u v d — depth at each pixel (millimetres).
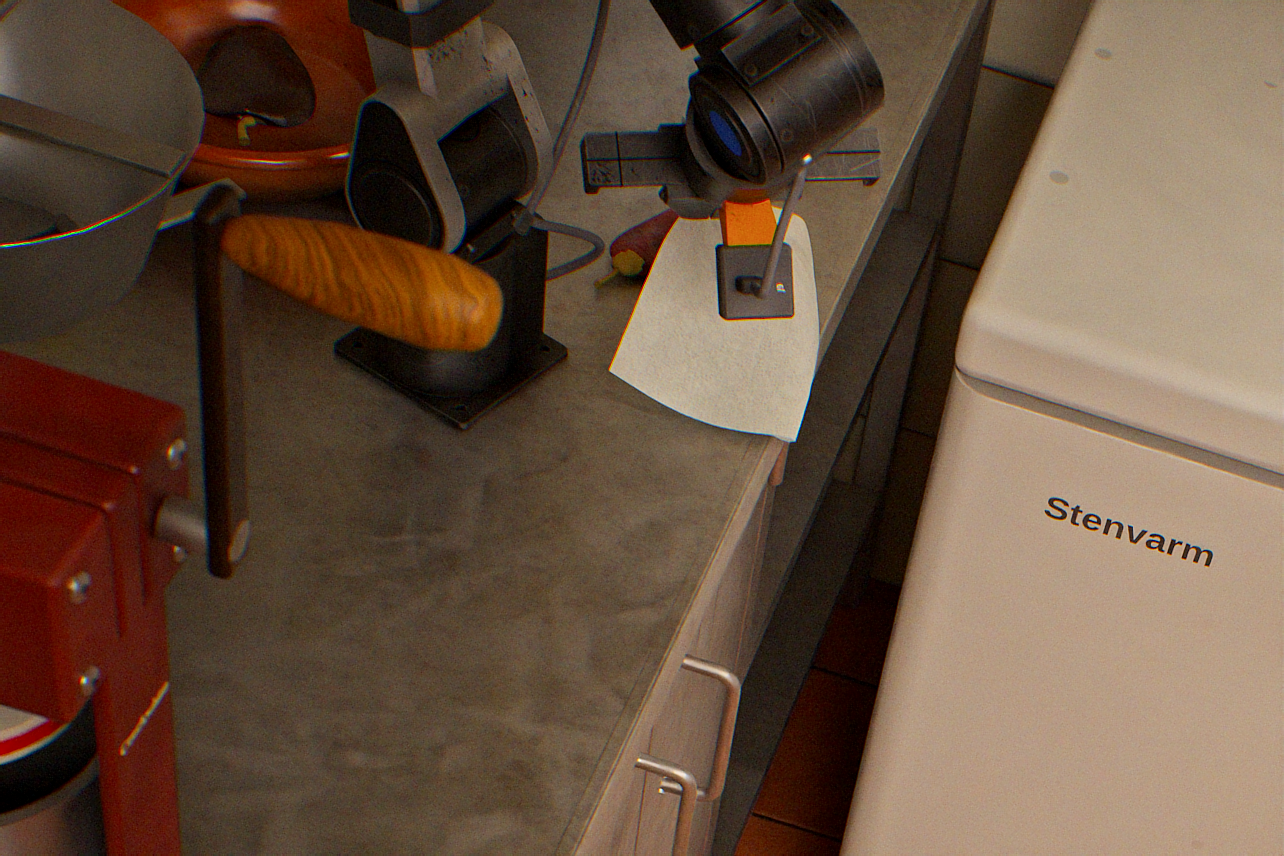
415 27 1218
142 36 1236
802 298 1436
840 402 2061
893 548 2596
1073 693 1796
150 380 1338
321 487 1315
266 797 1180
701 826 1849
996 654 1784
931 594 1758
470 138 1280
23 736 840
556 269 1424
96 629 796
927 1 1729
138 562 814
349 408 1356
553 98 1569
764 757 2230
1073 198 1671
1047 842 1913
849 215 1558
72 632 778
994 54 2169
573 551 1325
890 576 2624
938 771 1882
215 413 772
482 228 1300
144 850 904
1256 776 1818
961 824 1918
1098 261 1633
